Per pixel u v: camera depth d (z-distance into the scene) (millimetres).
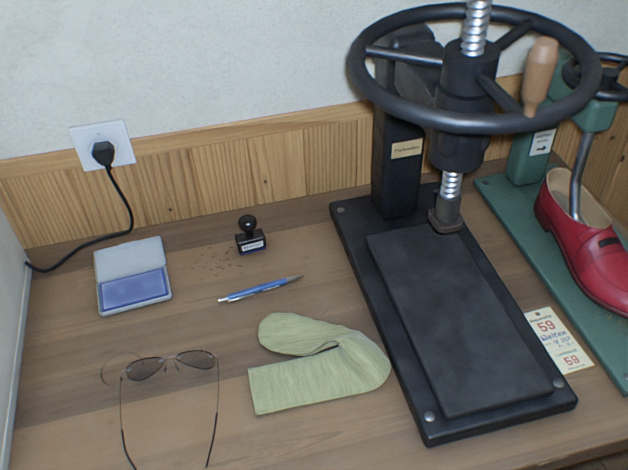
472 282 906
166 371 863
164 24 873
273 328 898
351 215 1046
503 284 924
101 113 941
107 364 875
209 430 795
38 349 898
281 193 1141
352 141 1100
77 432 800
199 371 861
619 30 1084
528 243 1000
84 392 843
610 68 840
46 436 798
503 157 1225
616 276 888
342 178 1154
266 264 1007
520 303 930
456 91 660
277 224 1076
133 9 848
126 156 993
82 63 881
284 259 1014
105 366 872
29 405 831
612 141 1274
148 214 1096
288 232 1061
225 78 953
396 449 768
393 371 850
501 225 1056
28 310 953
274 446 776
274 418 804
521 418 771
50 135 945
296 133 1058
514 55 1063
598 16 1053
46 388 850
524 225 1031
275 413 810
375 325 909
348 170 1145
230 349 886
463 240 993
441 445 770
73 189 1025
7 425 790
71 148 967
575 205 968
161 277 980
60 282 993
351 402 818
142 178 1041
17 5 808
